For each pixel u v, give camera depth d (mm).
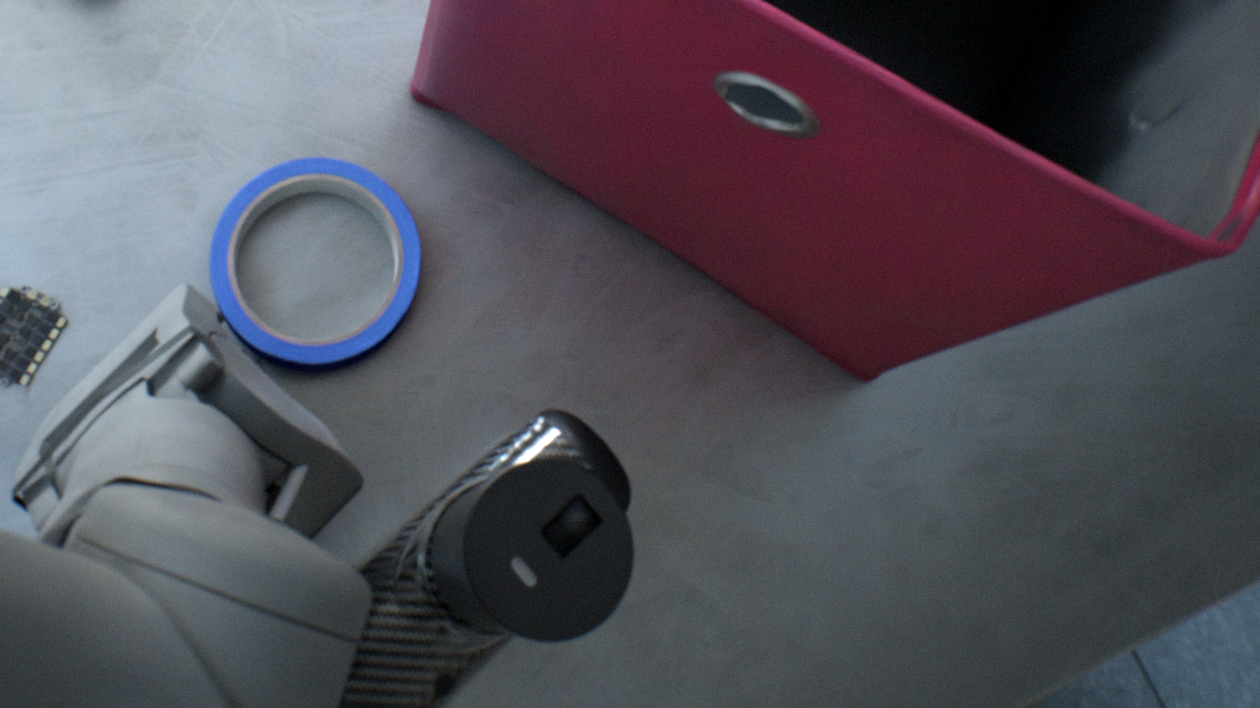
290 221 658
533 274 659
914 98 410
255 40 695
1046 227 435
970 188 441
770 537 620
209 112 677
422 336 642
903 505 631
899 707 596
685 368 647
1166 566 631
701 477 628
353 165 648
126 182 659
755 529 621
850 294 564
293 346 611
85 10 693
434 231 663
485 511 395
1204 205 430
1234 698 1454
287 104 682
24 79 675
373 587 529
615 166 601
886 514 629
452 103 659
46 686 239
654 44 480
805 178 505
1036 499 638
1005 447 646
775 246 575
